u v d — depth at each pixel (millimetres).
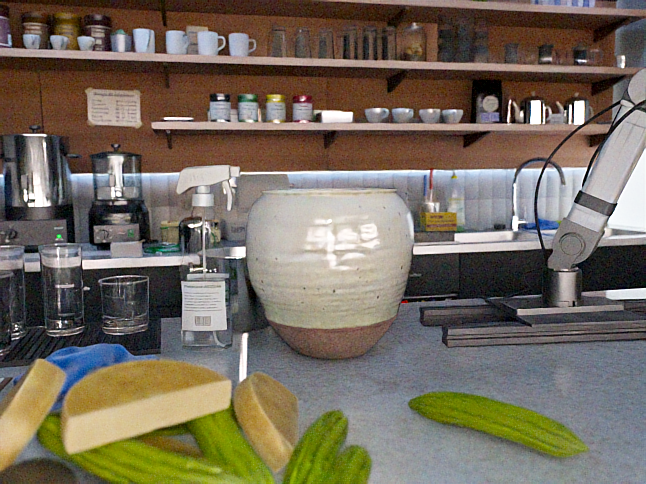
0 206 2534
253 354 919
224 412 533
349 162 2837
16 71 2487
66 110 2542
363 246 800
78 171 2575
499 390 751
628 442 603
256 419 557
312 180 2816
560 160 3083
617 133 950
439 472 546
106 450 461
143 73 2596
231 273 1030
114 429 462
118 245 2085
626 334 970
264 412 559
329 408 700
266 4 2512
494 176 3023
